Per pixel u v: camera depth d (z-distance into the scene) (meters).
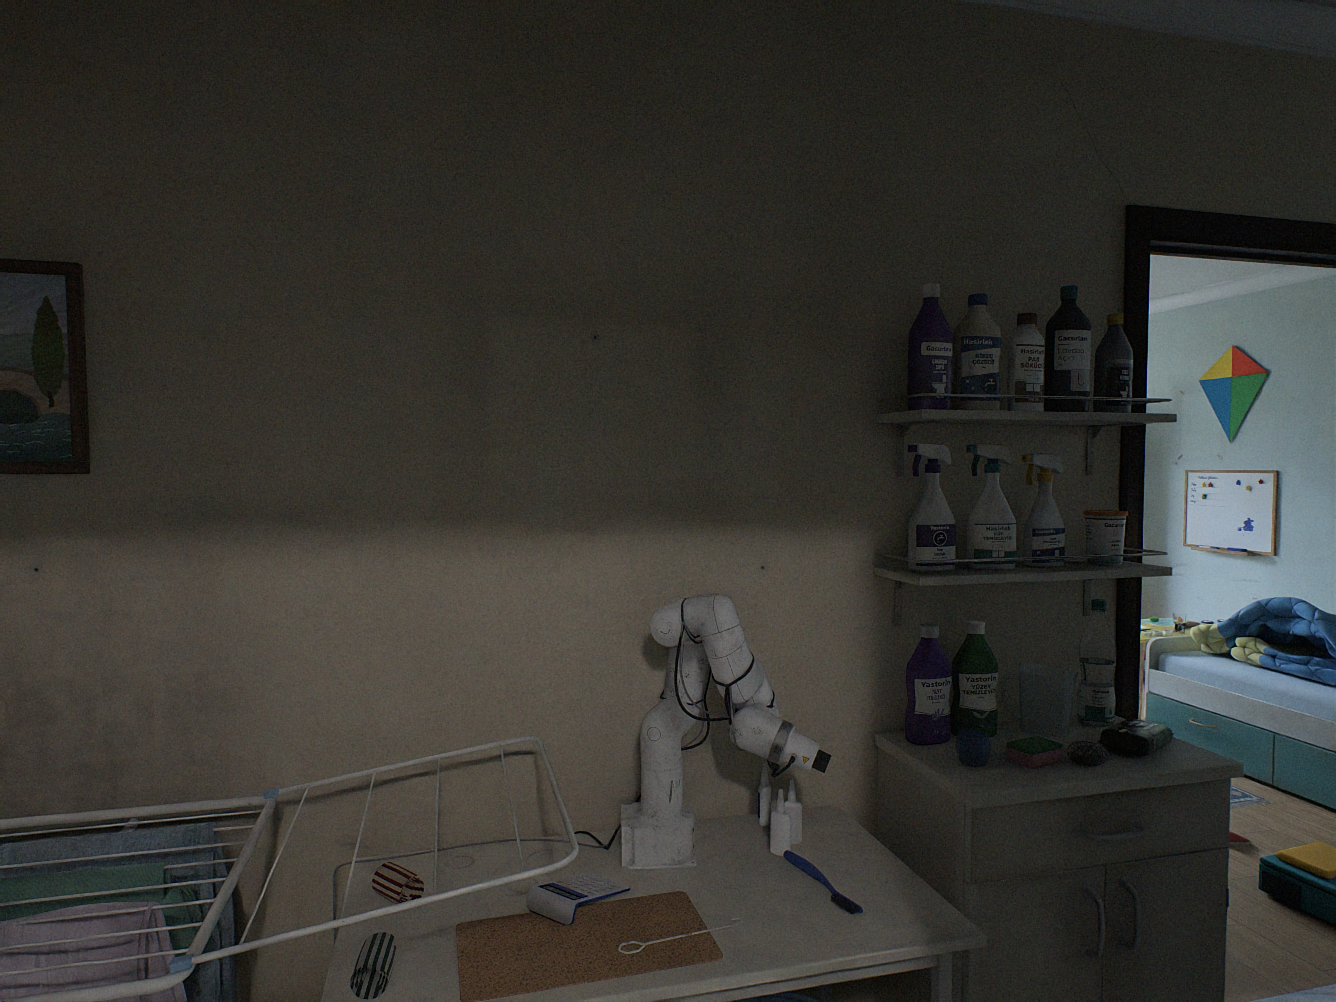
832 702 1.892
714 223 1.772
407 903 1.041
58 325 1.464
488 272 1.661
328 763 1.627
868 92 1.846
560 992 1.216
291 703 1.605
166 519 1.537
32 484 1.482
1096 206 2.006
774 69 1.789
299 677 1.607
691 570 1.794
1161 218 2.040
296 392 1.583
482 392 1.668
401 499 1.639
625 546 1.755
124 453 1.515
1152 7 1.997
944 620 1.954
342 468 1.609
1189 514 5.548
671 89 1.736
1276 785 3.929
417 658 1.660
